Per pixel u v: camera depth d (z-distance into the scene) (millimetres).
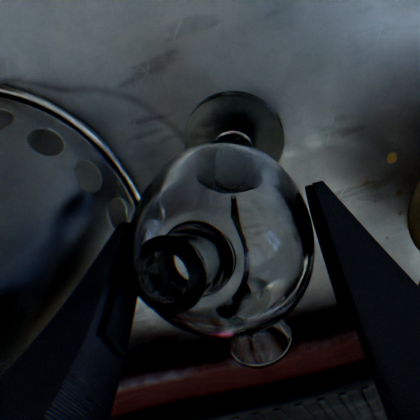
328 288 172
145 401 158
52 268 76
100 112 108
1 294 64
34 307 69
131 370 155
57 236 81
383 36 121
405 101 135
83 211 94
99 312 56
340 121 132
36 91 99
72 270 82
